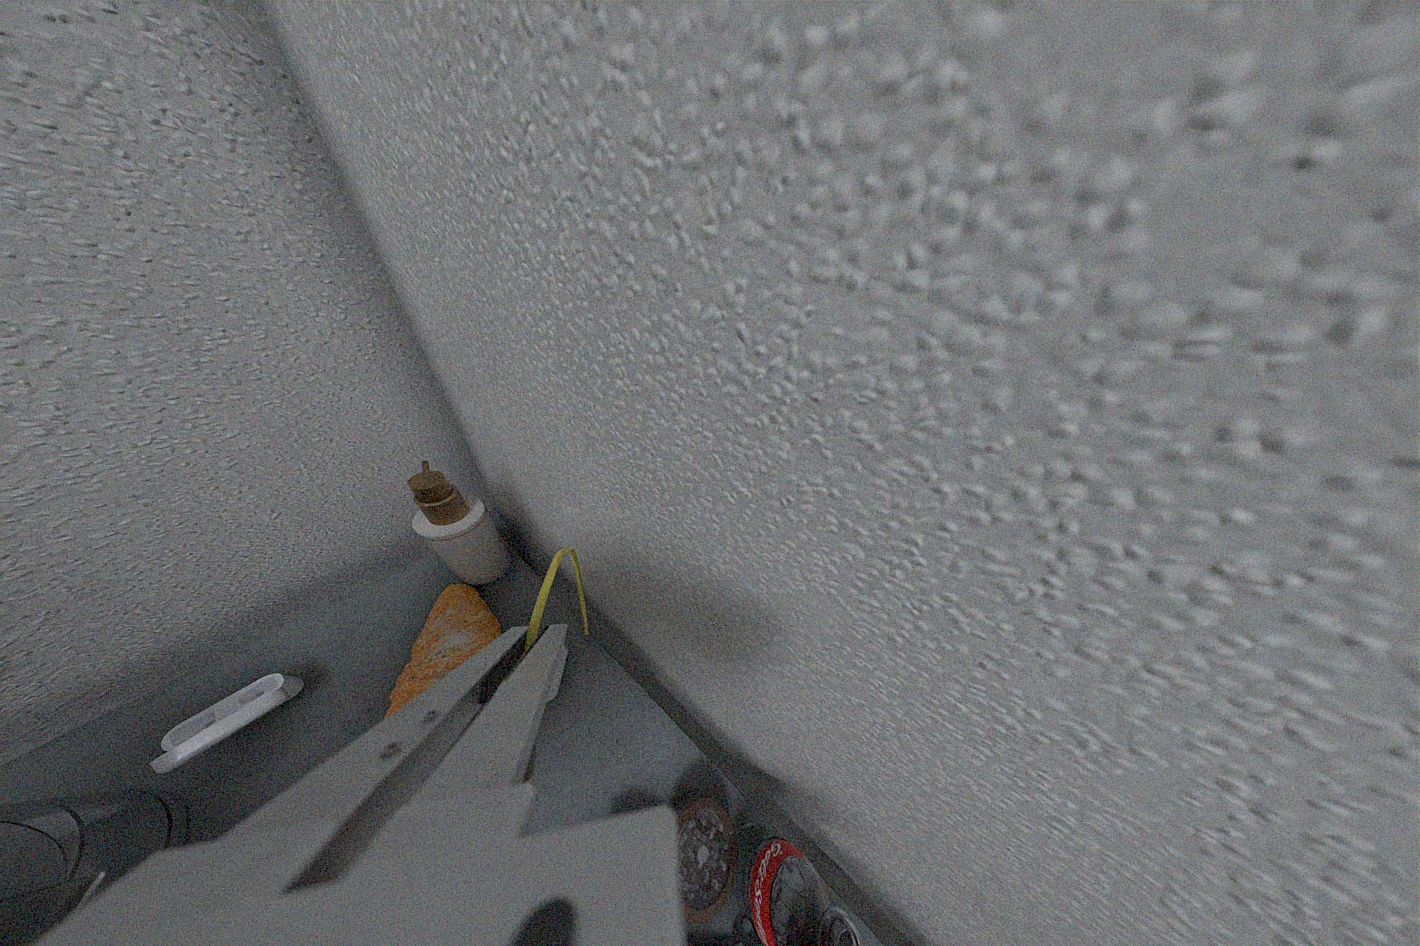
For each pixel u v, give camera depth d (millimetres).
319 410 245
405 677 269
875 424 73
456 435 346
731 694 242
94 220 144
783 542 114
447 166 121
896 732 133
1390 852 57
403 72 109
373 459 296
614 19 64
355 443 277
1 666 201
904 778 148
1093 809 92
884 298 60
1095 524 58
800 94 53
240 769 232
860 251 59
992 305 52
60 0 118
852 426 77
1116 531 57
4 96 120
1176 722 67
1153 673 65
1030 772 99
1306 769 58
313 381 233
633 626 324
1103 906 110
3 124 122
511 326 155
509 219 115
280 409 228
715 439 108
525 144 93
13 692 212
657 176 74
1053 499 60
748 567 137
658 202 77
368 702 275
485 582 370
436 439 331
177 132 147
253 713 226
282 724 253
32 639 204
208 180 159
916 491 75
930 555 82
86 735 224
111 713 233
